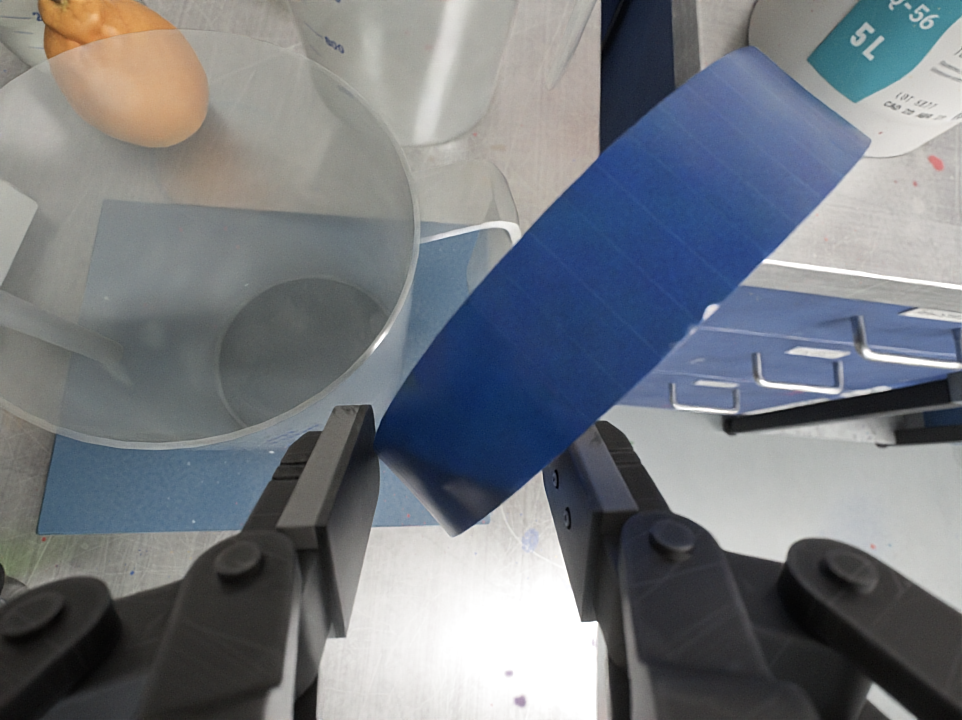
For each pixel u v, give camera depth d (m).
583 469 0.075
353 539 0.079
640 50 0.699
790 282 0.361
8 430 0.239
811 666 0.053
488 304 0.064
